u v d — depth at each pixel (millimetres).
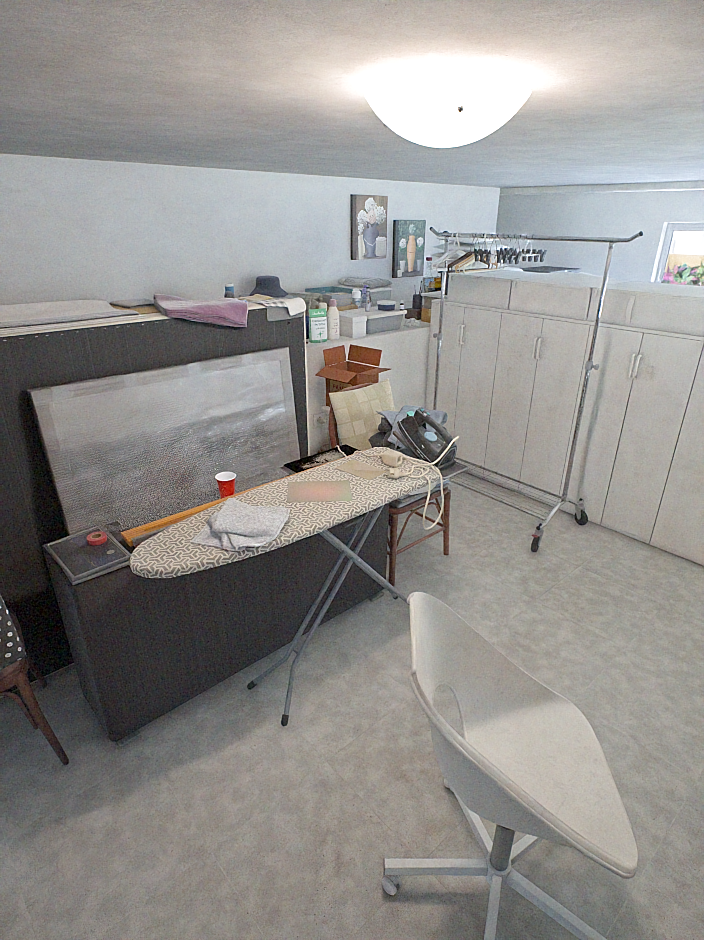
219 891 1569
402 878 1603
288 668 2348
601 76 1254
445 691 2240
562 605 2745
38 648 2227
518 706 1514
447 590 2849
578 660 2403
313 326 3433
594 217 6005
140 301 2427
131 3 847
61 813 1771
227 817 1763
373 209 4643
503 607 2727
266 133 2142
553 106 1589
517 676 1510
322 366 3481
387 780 1883
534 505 3704
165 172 3487
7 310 2095
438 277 5051
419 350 4053
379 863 1640
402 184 4811
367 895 1563
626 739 2039
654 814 1782
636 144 2367
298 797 1825
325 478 2081
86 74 1273
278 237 4167
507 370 3644
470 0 825
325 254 4503
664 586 2894
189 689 2129
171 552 1614
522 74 1242
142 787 1853
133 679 1936
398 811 1785
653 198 5538
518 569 3025
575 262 6293
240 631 2214
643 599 2793
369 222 4657
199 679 2147
